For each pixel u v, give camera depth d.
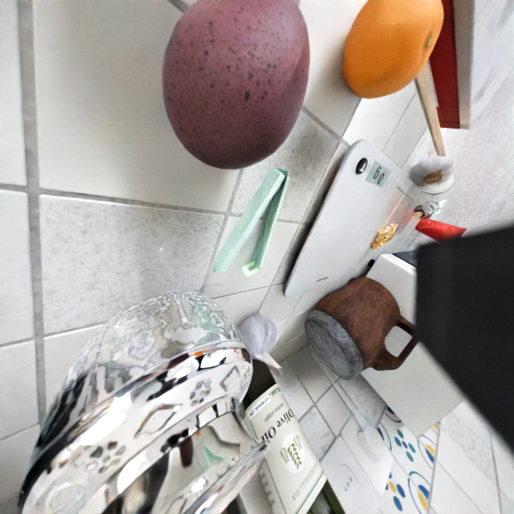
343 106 0.160
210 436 0.079
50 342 0.114
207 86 0.055
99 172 0.089
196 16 0.053
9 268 0.087
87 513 0.066
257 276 0.211
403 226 0.507
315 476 0.217
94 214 0.095
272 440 0.235
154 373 0.078
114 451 0.066
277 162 0.148
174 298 0.119
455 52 0.222
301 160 0.163
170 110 0.065
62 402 0.077
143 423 0.070
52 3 0.061
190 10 0.056
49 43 0.065
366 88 0.126
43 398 0.130
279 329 0.335
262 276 0.217
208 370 0.087
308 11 0.108
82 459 0.063
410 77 0.119
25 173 0.076
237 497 0.141
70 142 0.079
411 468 0.345
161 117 0.092
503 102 0.600
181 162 0.107
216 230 0.146
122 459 0.068
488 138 0.618
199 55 0.053
